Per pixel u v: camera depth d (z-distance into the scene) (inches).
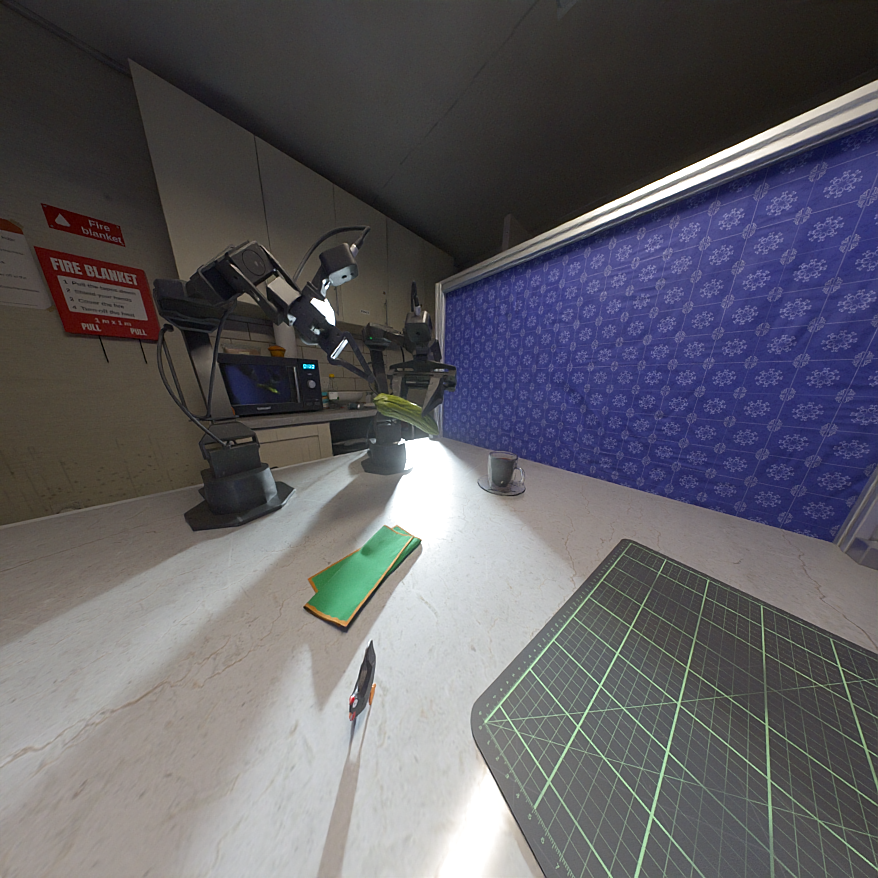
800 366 16.45
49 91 31.83
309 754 6.76
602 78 36.20
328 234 13.60
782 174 15.67
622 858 5.22
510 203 62.83
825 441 16.18
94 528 16.84
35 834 5.35
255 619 10.68
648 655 9.37
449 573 13.66
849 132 13.63
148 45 32.87
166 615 10.70
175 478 49.46
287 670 8.79
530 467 31.63
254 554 14.75
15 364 34.15
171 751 6.71
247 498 19.02
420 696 8.15
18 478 36.12
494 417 38.13
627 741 7.04
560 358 28.93
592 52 33.32
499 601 11.90
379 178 55.65
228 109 41.09
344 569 13.34
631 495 23.81
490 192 59.32
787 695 8.09
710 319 19.28
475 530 17.77
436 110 41.26
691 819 5.71
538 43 32.59
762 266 16.93
